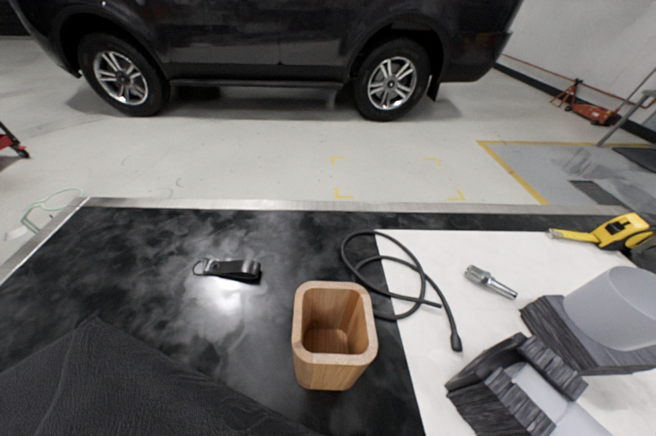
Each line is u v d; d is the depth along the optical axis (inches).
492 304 13.09
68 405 9.41
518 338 9.11
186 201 18.81
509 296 13.13
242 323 12.18
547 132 102.57
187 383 9.52
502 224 17.54
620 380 10.64
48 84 137.80
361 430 9.34
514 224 17.56
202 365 10.83
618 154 89.90
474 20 81.05
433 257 15.28
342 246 15.49
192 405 9.17
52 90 130.65
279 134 97.30
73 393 9.68
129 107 103.08
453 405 9.91
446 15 79.57
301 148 89.40
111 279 13.84
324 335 11.54
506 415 7.58
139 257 14.97
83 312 12.46
